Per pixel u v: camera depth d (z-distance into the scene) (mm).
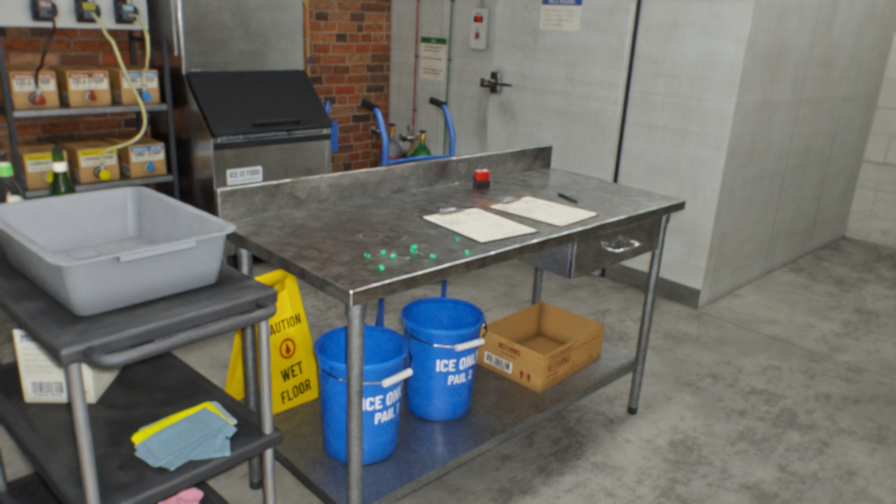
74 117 3977
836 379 3151
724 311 3858
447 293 3914
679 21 3626
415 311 2305
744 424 2749
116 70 3653
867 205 5279
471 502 2225
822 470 2482
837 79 4396
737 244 4005
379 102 5451
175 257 1438
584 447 2546
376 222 2029
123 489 1428
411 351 2173
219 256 1520
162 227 1723
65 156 3554
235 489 2230
